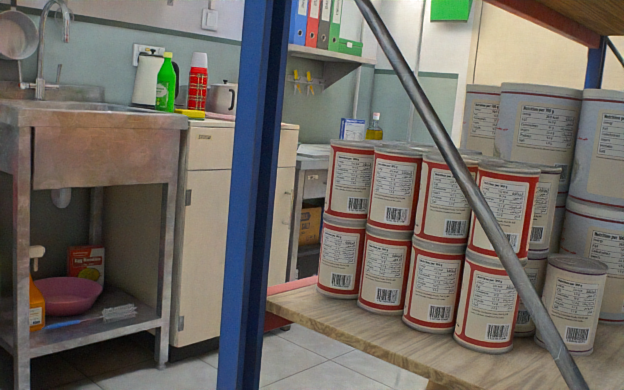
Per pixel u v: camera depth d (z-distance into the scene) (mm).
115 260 2358
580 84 2827
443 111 3328
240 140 771
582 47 2808
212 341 2303
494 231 567
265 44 739
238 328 795
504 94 929
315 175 2555
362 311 811
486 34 3131
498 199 681
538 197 738
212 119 2225
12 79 2065
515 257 560
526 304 549
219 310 2234
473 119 1096
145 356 2202
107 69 2334
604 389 630
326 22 2805
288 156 2367
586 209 843
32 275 2248
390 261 793
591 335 719
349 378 2192
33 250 1805
